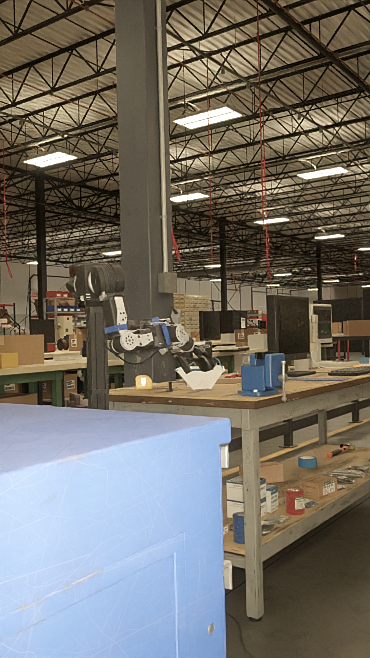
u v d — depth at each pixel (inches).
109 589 14.65
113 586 14.77
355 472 126.72
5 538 12.28
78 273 87.39
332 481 112.98
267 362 84.43
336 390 106.87
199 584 17.66
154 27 130.00
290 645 77.03
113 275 80.52
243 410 82.80
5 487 12.31
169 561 16.55
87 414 21.02
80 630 13.86
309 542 114.01
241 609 87.35
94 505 14.32
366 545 111.64
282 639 78.58
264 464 124.19
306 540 115.13
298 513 101.69
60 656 13.37
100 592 14.41
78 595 13.78
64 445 15.21
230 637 79.45
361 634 79.32
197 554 17.61
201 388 96.75
